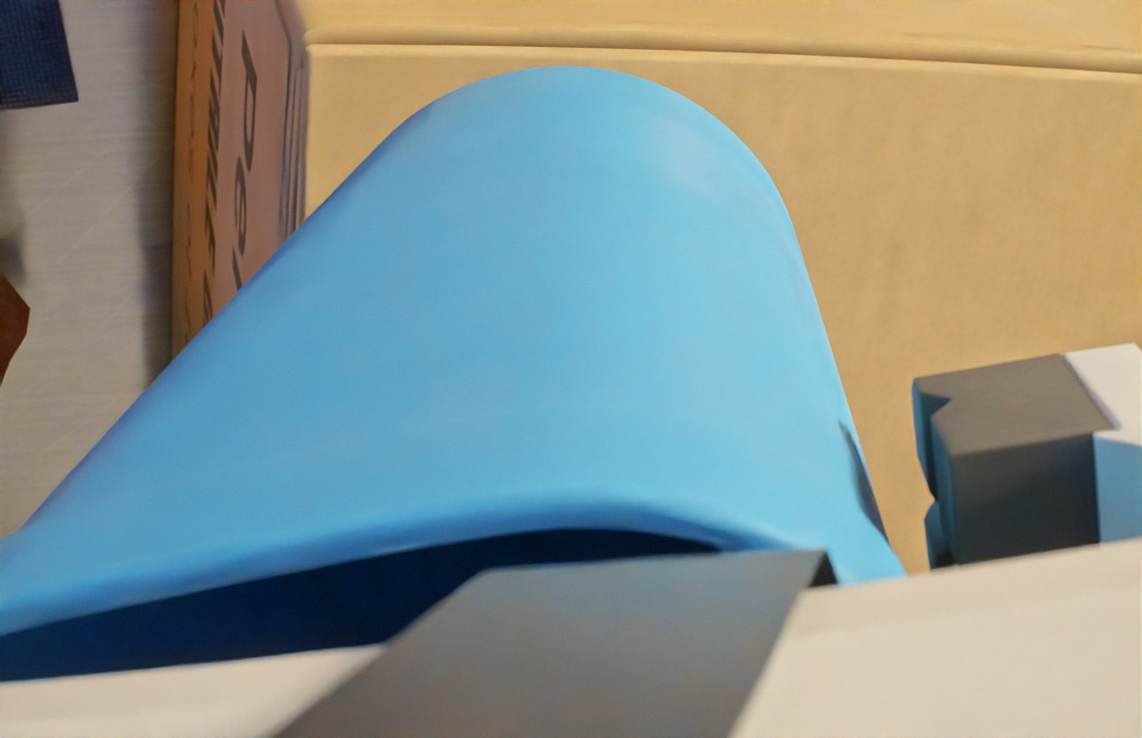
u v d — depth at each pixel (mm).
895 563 82
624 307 97
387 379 92
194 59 362
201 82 345
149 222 440
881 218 238
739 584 52
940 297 248
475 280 104
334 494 77
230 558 75
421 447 80
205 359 107
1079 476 86
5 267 434
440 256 110
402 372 92
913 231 241
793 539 73
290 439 88
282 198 227
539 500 72
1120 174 248
